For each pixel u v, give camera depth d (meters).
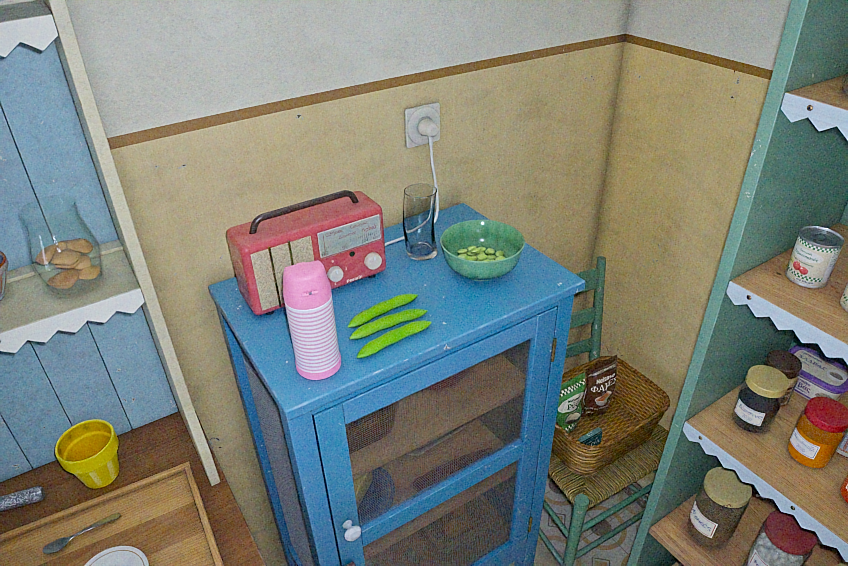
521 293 1.135
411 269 1.210
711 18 1.285
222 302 1.132
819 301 0.963
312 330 0.899
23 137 0.878
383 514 1.223
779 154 0.911
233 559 0.985
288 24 1.040
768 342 1.267
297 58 1.077
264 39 1.030
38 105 0.870
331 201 1.130
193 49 0.976
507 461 1.368
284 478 1.322
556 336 1.235
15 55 0.825
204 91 1.017
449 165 1.382
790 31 0.799
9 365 1.023
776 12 1.165
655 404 1.687
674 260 1.591
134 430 1.221
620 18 1.453
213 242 1.156
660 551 1.564
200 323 1.223
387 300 1.099
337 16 1.080
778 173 0.938
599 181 1.701
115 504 1.064
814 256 0.965
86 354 1.093
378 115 1.222
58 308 0.863
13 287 0.910
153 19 0.923
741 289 1.003
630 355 1.852
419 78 1.232
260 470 1.512
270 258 1.030
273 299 1.075
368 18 1.113
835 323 0.915
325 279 0.881
